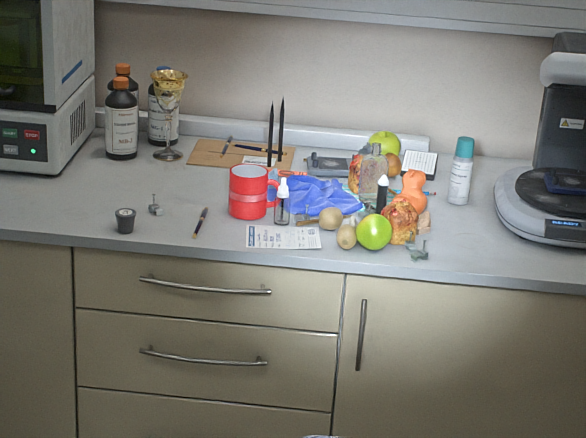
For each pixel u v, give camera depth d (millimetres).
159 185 2340
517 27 2443
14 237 2103
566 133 2353
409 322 2124
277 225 2188
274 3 2472
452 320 2113
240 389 2225
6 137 2298
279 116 2647
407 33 2533
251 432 2267
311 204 2279
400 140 2589
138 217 2182
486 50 2532
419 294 2097
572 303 2074
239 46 2583
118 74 2502
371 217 2082
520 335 2113
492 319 2104
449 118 2609
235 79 2618
